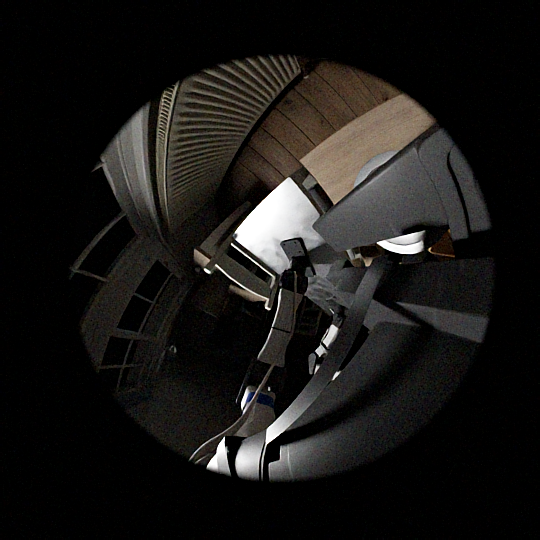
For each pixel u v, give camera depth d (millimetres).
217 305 694
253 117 321
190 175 396
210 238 710
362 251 300
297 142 525
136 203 254
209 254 692
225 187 949
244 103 197
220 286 749
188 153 263
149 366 535
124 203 201
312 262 417
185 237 918
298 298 299
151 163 195
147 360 552
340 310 581
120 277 329
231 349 4297
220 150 415
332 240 53
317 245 346
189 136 196
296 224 308
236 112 229
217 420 736
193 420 534
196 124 167
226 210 1202
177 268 923
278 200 263
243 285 492
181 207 539
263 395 138
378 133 79
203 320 3858
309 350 6219
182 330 3159
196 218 970
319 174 184
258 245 427
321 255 375
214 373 2240
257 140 552
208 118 176
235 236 420
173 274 912
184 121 126
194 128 180
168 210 434
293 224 311
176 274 940
